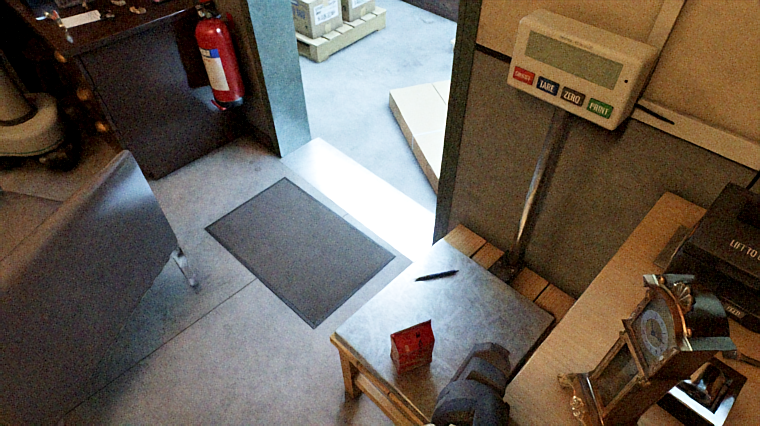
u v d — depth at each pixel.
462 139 1.366
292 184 2.271
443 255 1.379
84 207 1.200
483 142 1.312
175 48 2.019
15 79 2.415
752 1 0.728
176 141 2.263
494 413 0.467
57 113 2.278
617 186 1.079
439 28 3.406
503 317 1.236
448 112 1.342
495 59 1.131
